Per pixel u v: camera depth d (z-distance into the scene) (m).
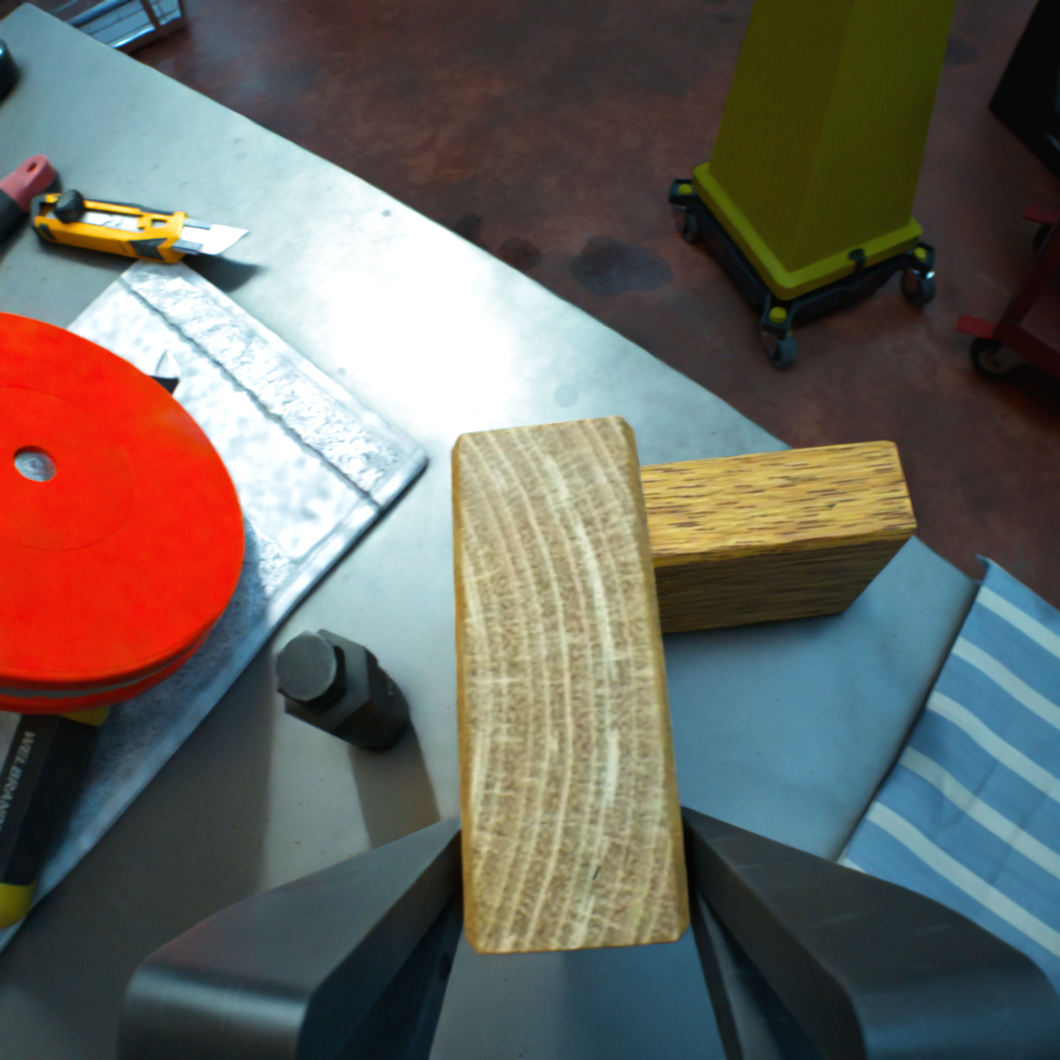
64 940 0.257
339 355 0.340
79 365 0.285
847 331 1.282
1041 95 1.304
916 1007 0.057
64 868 0.265
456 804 0.259
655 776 0.111
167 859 0.265
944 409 1.197
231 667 0.287
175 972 0.067
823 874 0.089
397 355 0.335
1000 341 1.083
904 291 1.281
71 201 0.386
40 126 0.469
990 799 0.224
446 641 0.282
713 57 1.615
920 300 1.246
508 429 0.138
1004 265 1.287
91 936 0.257
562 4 1.775
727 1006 0.097
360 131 1.680
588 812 0.111
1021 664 0.238
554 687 0.119
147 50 2.022
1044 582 1.060
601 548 0.127
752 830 0.240
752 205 1.184
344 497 0.307
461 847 0.124
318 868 0.257
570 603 0.124
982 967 0.059
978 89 1.473
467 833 0.113
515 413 0.314
